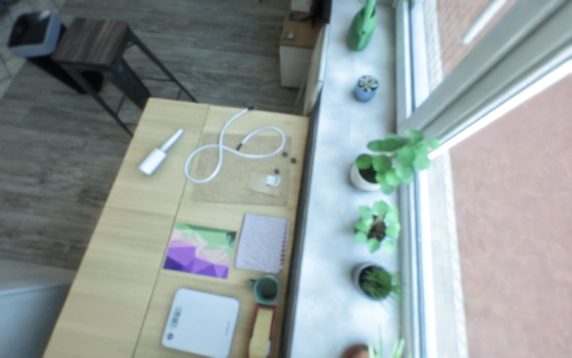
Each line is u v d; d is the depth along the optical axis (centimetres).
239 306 75.2
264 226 83.2
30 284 97.7
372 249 58.7
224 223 84.0
